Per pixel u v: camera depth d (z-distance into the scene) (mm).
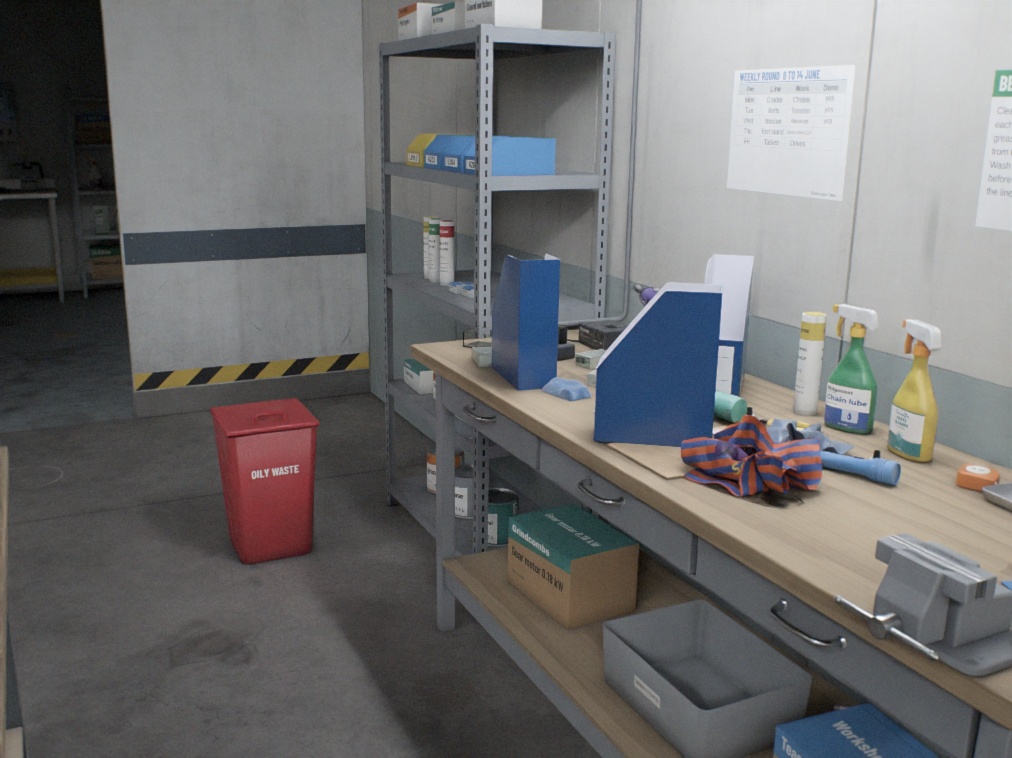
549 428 2114
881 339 2183
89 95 8378
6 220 8329
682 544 1803
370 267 5419
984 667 1176
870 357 2218
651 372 1950
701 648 2445
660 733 2128
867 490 1775
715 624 2390
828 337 2331
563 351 2678
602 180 3080
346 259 5394
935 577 1173
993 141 1876
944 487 1794
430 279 3624
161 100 4789
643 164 2950
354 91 5191
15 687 2112
